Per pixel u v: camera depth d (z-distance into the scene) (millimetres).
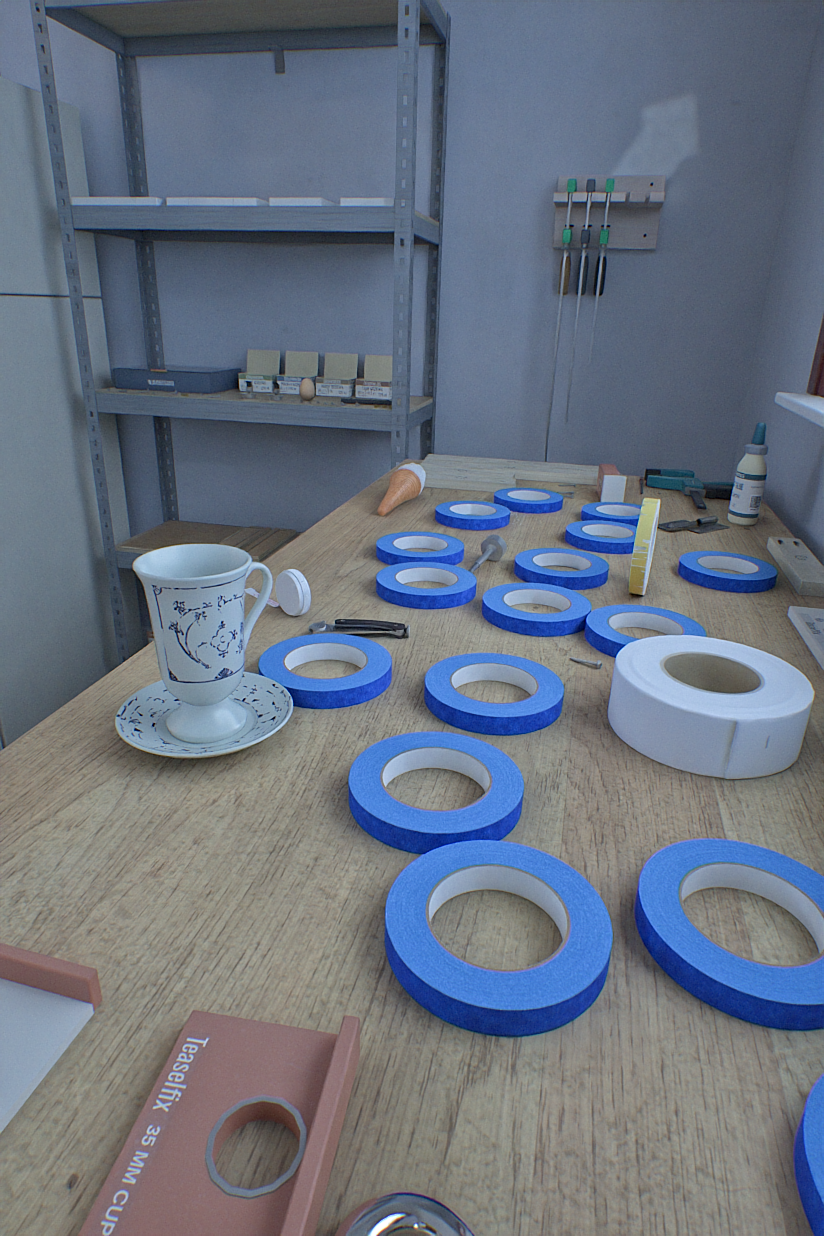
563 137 1833
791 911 448
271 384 2098
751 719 557
